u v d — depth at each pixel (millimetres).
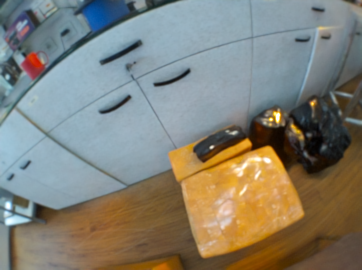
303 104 732
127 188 1127
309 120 672
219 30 433
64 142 591
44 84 372
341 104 923
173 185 1042
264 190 517
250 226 468
